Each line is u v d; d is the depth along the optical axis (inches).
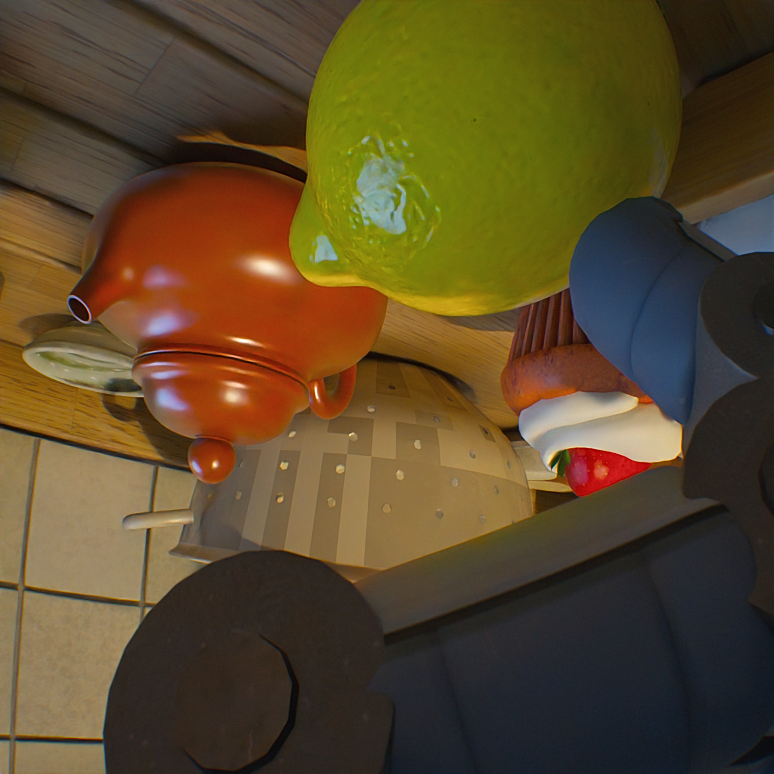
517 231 3.60
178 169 6.45
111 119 6.74
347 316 7.23
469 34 3.20
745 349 2.02
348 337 7.57
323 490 11.28
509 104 3.21
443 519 11.43
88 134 6.85
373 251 4.04
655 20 3.37
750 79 4.57
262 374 7.03
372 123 3.55
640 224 2.61
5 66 5.53
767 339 2.02
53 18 4.96
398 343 13.20
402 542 11.01
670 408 2.52
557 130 3.23
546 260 3.80
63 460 17.14
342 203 3.95
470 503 11.86
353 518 11.06
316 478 11.39
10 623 15.28
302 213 4.55
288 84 6.14
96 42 5.33
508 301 4.21
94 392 17.29
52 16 4.94
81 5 4.85
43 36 5.17
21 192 8.16
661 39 3.38
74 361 14.95
